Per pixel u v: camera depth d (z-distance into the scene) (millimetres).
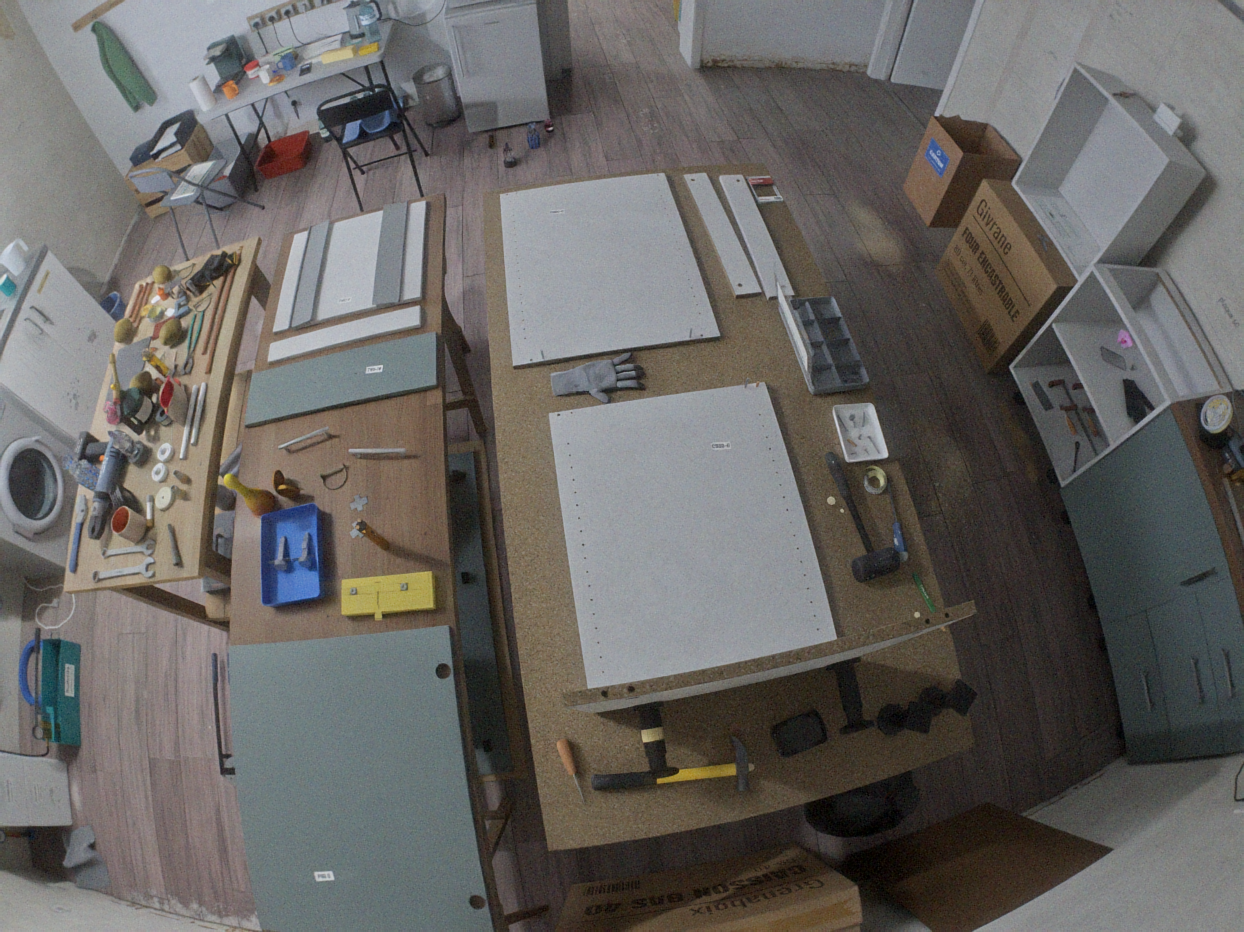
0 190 1782
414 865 1027
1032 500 2147
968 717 1147
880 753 1132
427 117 3168
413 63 3074
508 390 1515
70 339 2126
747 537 1325
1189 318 1505
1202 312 1484
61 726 1671
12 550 1715
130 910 1394
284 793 1079
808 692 1198
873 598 1275
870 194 2887
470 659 1956
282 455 1438
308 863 1015
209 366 1464
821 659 742
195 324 1548
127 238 3089
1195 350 1540
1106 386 1786
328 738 1136
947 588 2020
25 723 1768
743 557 1307
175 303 1565
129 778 1729
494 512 2192
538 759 1159
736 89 3329
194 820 1686
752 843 1698
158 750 1793
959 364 2423
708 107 3226
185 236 2998
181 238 2760
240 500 1389
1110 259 1666
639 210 1752
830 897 1114
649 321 1570
